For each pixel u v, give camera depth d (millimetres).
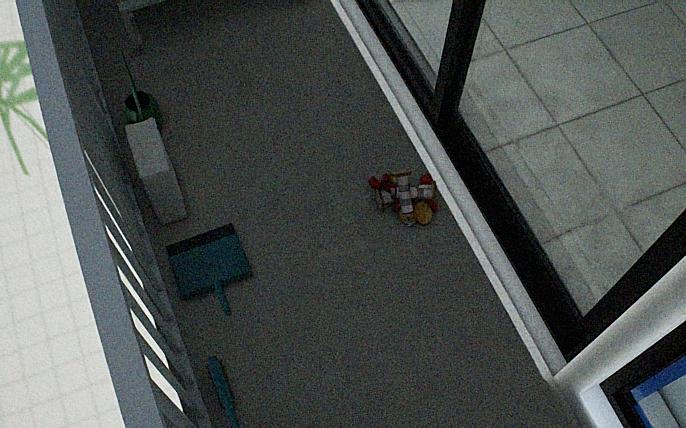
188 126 2627
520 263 2357
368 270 2345
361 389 2155
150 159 2172
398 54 2726
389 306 2285
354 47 2806
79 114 1687
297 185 2502
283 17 2886
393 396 2144
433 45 2811
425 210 2394
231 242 2392
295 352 2213
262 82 2723
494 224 2428
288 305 2288
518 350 2210
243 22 2874
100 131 2101
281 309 2281
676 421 1985
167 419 1198
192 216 2445
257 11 2903
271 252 2378
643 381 1813
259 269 2349
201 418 2000
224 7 2916
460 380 2166
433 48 2803
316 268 2350
